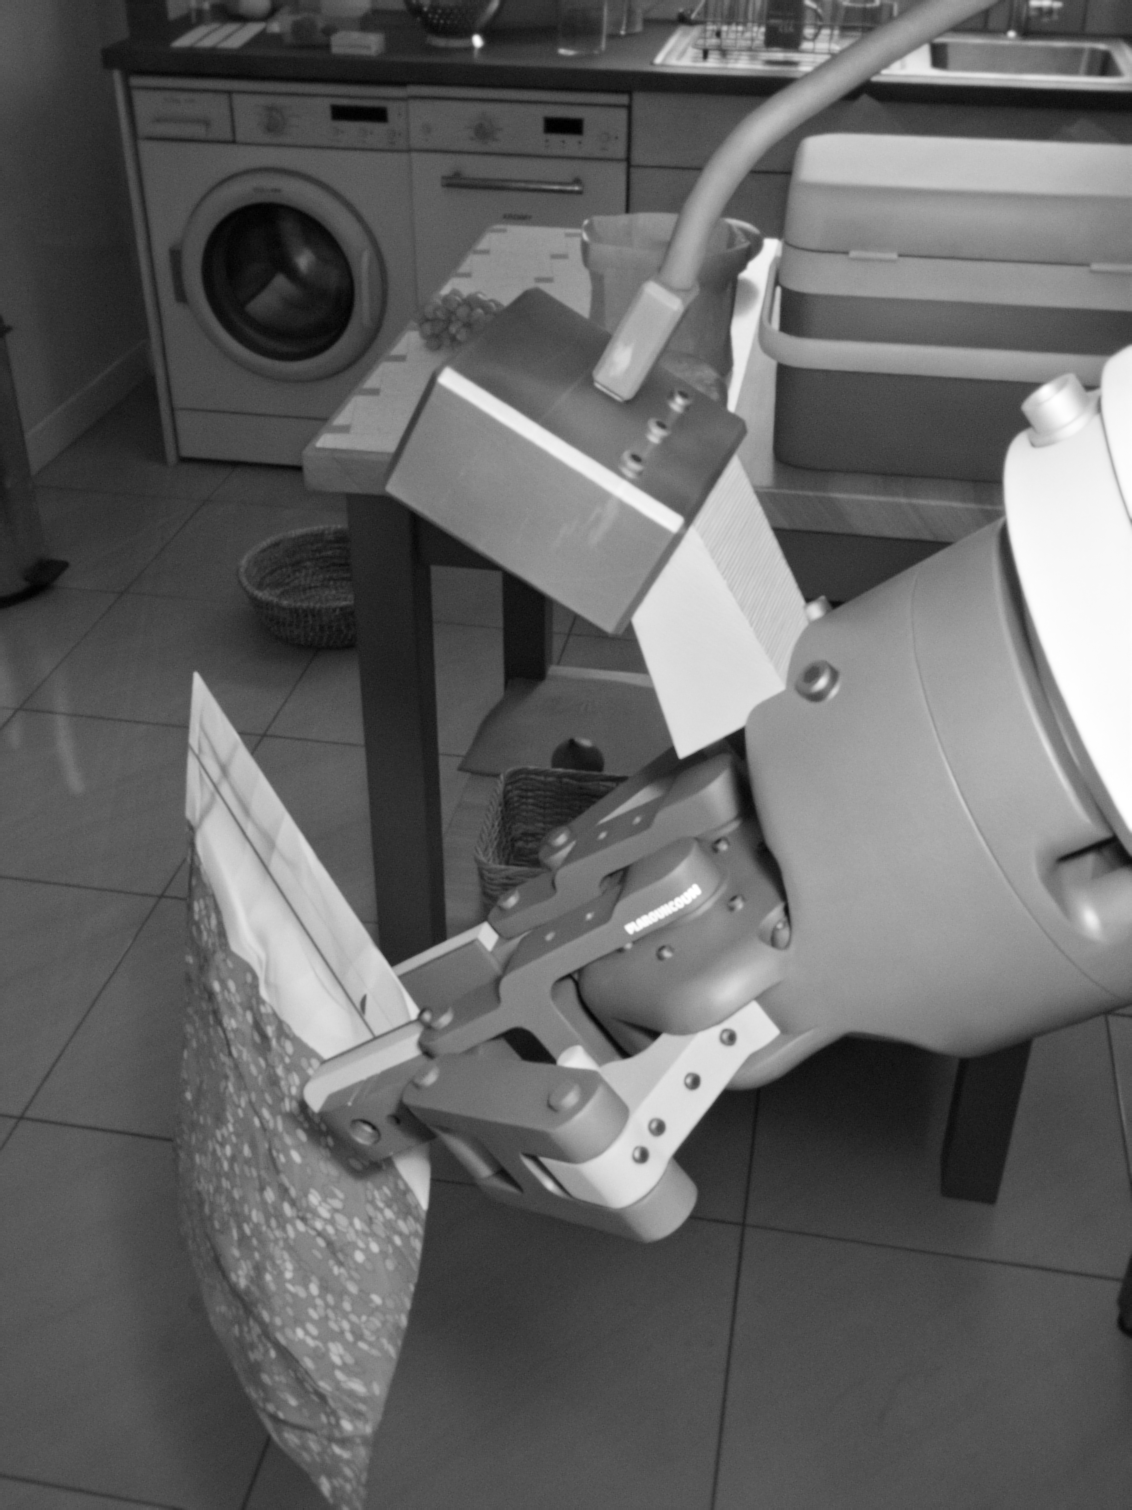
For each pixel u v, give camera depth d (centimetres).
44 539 337.8
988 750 21.2
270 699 283.5
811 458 144.0
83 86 372.3
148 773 263.6
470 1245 182.8
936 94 294.4
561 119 311.2
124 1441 161.9
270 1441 161.9
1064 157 140.8
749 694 24.2
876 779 22.2
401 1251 35.5
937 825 21.7
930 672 22.0
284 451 366.0
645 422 23.6
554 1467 159.7
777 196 313.2
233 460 373.9
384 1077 30.2
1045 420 21.4
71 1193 188.9
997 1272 180.0
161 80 325.1
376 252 337.4
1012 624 21.6
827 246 133.1
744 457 147.2
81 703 282.0
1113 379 20.9
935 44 331.2
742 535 24.2
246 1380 43.4
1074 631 19.7
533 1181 25.2
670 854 26.3
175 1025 213.1
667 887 25.7
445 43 320.6
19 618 308.5
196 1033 43.4
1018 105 292.9
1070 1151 195.3
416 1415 164.5
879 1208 187.6
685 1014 24.0
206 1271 45.3
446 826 251.5
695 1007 23.9
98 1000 217.1
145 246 343.3
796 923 23.2
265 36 330.8
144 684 287.6
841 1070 206.7
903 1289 178.0
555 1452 161.1
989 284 132.5
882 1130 198.0
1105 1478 159.1
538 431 22.1
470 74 307.5
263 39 327.7
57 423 373.8
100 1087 203.4
